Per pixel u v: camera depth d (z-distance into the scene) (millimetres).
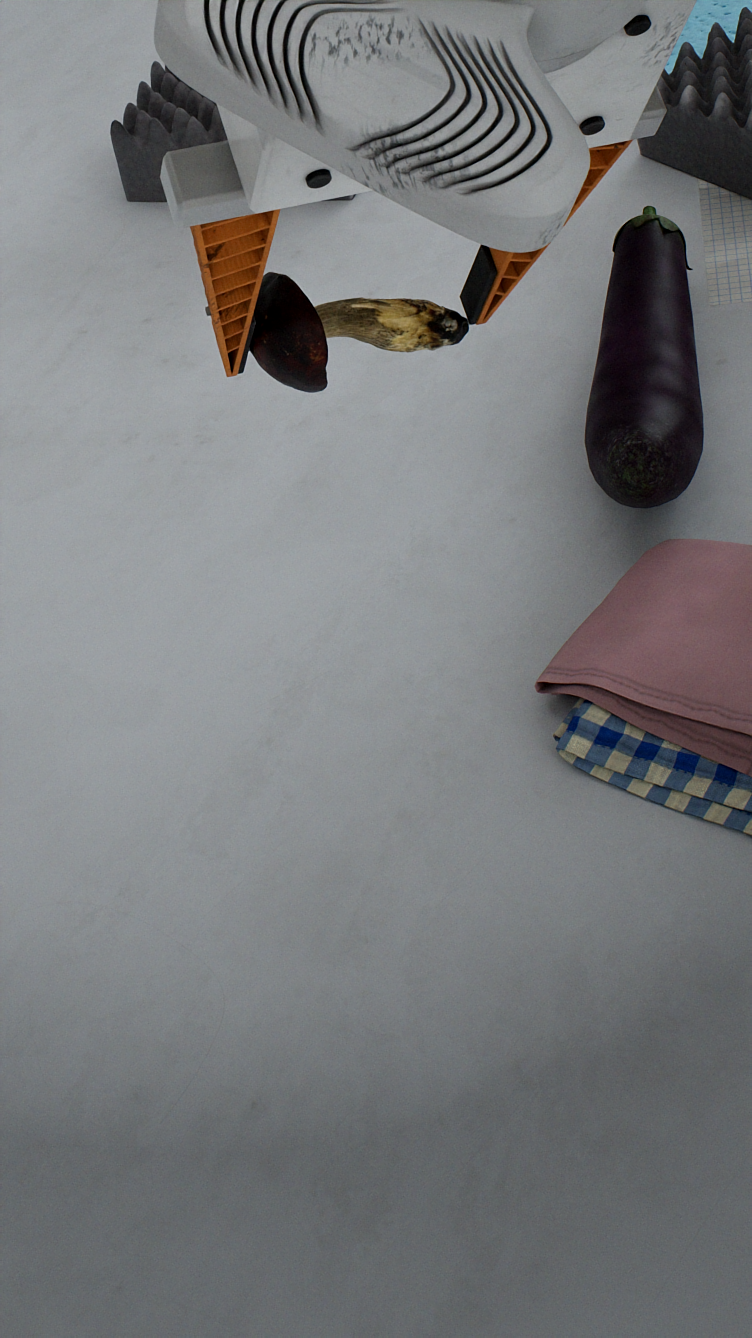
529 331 1103
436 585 955
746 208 1156
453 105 459
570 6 474
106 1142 746
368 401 1081
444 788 853
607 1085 724
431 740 876
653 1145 701
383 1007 770
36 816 886
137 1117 752
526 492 996
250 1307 682
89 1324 689
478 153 454
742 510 954
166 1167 733
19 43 1523
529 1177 701
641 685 854
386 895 813
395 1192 707
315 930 806
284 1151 729
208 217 579
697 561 907
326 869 830
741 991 744
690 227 1152
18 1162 746
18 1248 718
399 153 459
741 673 846
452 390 1074
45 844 872
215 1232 708
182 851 853
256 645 946
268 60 462
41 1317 694
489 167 454
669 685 851
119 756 906
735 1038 729
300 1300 681
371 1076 747
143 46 1477
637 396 958
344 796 860
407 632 933
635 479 918
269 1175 722
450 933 792
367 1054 755
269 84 465
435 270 1168
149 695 933
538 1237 682
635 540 953
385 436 1054
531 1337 655
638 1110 714
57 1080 773
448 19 469
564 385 1058
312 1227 702
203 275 617
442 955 784
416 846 831
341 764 876
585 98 558
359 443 1053
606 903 789
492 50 468
